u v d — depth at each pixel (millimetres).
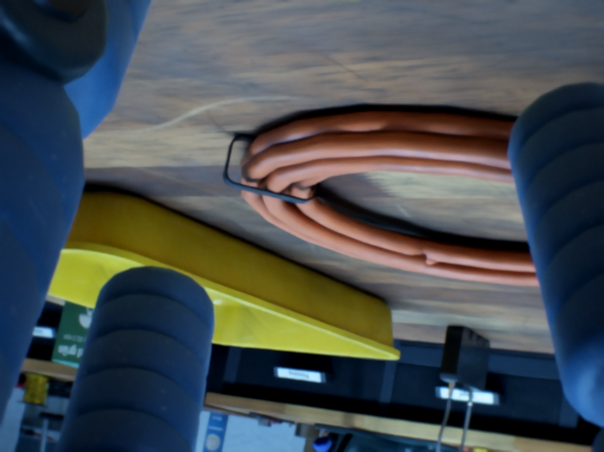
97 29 65
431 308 661
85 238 486
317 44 285
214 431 2999
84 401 116
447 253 460
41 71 60
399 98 314
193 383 122
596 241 92
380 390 2396
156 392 116
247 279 552
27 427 5475
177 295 128
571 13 240
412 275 570
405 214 446
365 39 276
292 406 2476
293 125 342
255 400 2539
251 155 371
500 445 2164
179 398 118
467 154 309
